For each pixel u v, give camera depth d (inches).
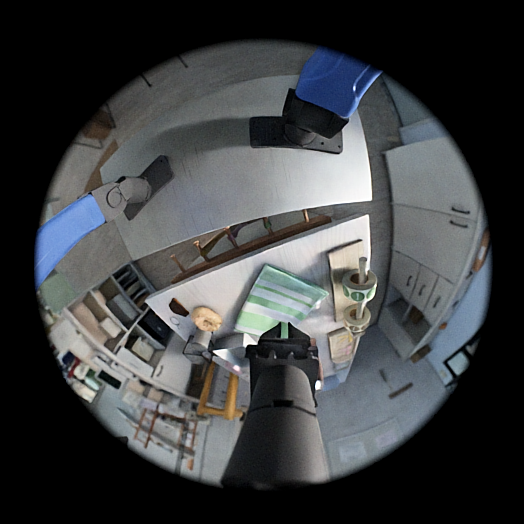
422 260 27.19
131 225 10.43
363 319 10.22
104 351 19.85
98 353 20.51
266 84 5.17
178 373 42.24
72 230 3.02
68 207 2.56
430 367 27.43
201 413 31.73
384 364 45.75
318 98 2.55
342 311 13.11
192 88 17.38
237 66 14.36
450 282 17.01
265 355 4.82
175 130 6.75
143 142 6.69
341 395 44.36
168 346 45.14
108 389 83.33
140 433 39.55
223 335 15.49
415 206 24.04
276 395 2.75
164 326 50.26
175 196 9.61
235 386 30.87
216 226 11.10
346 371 27.13
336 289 11.54
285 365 4.38
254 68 15.14
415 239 28.25
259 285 11.11
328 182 9.34
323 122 3.80
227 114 6.57
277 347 4.81
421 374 28.50
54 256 2.07
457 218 11.87
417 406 18.30
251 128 7.06
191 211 10.35
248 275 11.19
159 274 48.48
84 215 3.58
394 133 22.01
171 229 11.00
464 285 13.97
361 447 17.55
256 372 4.53
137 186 7.19
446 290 18.63
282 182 9.48
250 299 11.80
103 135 16.68
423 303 28.66
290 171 9.04
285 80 4.89
